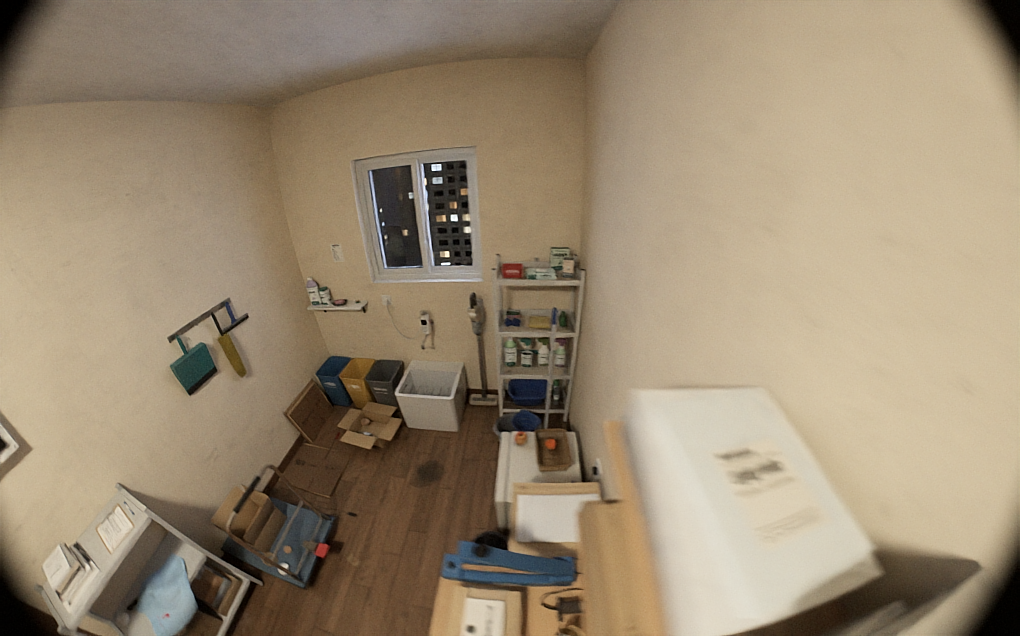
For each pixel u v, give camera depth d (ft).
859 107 0.497
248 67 2.859
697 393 1.108
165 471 2.884
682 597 0.492
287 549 3.790
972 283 0.246
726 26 1.015
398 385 7.250
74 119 1.260
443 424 7.328
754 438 0.809
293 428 6.524
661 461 0.845
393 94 4.989
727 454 0.772
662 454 0.869
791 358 0.961
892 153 0.430
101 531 1.362
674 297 2.141
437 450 6.903
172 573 2.016
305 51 3.014
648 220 2.604
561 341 6.869
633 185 2.929
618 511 1.563
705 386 1.653
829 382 0.745
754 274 1.221
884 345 0.528
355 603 3.516
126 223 2.463
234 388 4.793
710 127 1.436
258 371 5.536
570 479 4.536
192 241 3.787
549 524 3.074
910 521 0.307
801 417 0.862
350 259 6.855
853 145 0.567
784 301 1.016
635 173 2.836
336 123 5.266
